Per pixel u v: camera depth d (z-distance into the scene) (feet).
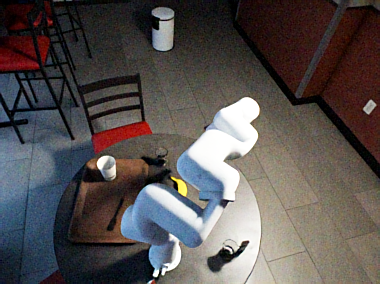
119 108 5.957
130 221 2.411
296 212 6.717
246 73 10.298
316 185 7.256
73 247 3.535
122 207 3.922
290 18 8.665
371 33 7.041
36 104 8.592
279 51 9.510
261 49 10.612
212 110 8.887
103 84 5.456
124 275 3.357
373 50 7.065
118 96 5.763
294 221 6.561
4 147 7.458
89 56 10.315
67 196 3.991
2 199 6.487
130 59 10.444
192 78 9.911
